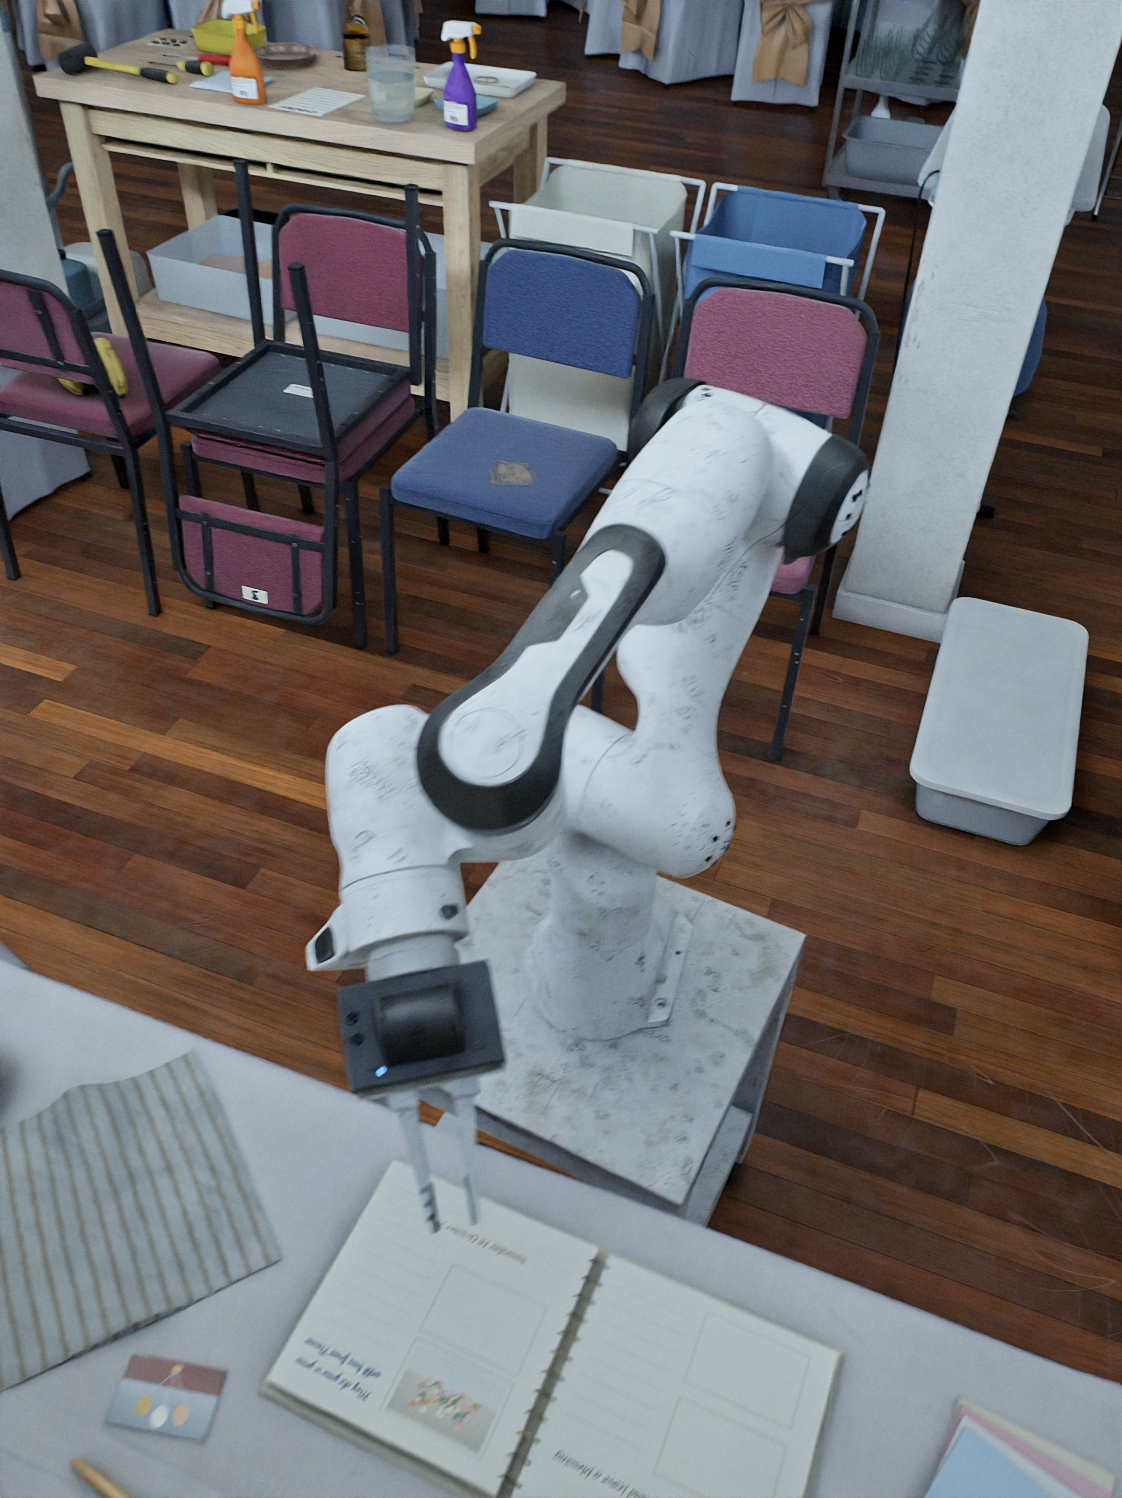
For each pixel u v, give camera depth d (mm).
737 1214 1789
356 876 854
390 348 3382
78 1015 1142
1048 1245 1767
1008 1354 937
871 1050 2007
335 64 3275
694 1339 928
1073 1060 2004
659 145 5659
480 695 801
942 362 2442
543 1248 975
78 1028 1131
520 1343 920
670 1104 1286
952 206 2253
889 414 2551
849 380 2412
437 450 2549
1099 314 4325
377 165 2979
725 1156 1633
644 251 2868
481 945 1436
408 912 837
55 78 3094
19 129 3141
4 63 3042
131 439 2581
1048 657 2599
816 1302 962
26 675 2663
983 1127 1907
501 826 792
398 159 2949
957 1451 874
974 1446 877
